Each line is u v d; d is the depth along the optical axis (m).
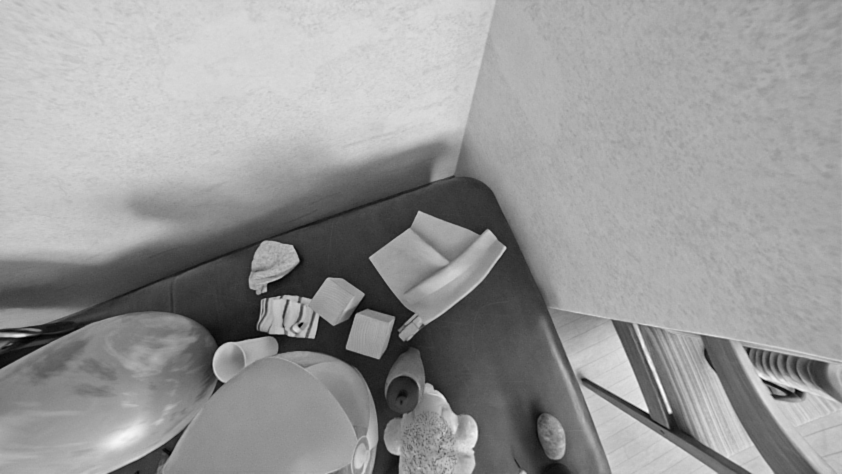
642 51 0.185
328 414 0.260
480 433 0.423
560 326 0.934
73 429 0.213
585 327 0.929
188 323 0.386
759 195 0.142
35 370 0.220
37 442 0.201
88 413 0.222
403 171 0.838
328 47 0.343
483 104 0.538
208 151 0.441
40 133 0.272
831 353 0.132
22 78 0.224
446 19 0.359
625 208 0.275
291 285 0.510
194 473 0.174
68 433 0.211
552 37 0.278
